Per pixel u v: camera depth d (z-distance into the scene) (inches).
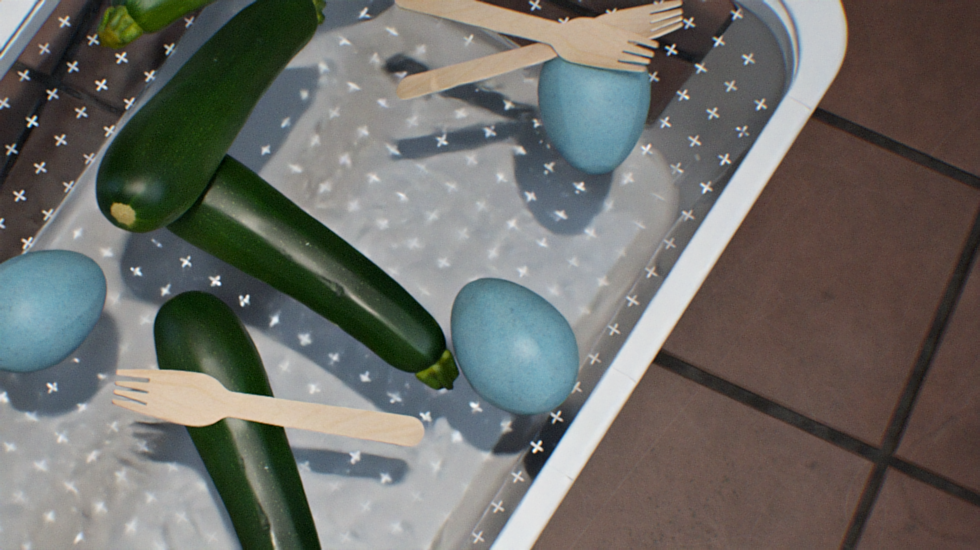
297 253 38.46
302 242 38.51
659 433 48.88
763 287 49.77
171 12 40.42
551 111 39.36
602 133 38.95
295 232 38.53
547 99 39.42
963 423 49.03
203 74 37.72
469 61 40.43
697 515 48.42
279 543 37.29
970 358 49.41
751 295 49.72
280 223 38.53
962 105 50.95
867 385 49.21
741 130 40.98
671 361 49.45
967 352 49.45
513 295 38.15
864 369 49.30
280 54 39.11
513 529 37.68
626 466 48.68
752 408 49.06
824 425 49.06
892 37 51.36
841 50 39.97
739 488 48.59
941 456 48.84
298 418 37.87
